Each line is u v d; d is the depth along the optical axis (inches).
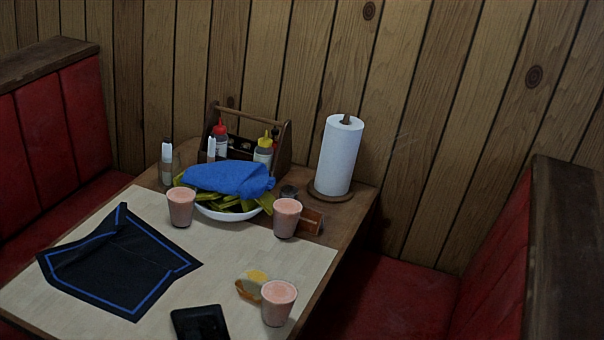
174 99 78.54
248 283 50.67
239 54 70.88
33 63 67.98
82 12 75.65
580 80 57.68
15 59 68.61
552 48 56.96
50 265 51.66
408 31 61.76
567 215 52.02
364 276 74.08
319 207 68.28
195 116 78.91
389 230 78.26
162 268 53.99
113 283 51.18
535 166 60.85
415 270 76.67
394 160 71.75
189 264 55.49
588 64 56.38
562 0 53.71
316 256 59.66
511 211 62.04
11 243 68.46
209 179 59.76
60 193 77.05
